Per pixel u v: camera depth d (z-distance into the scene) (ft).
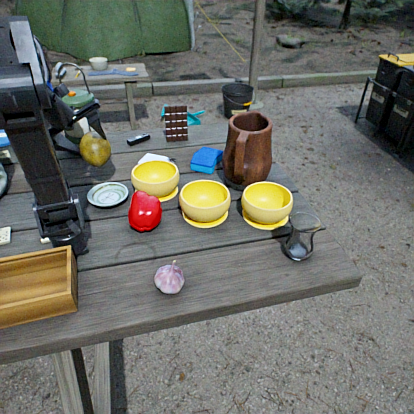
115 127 9.396
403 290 5.267
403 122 8.471
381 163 8.262
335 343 4.543
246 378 4.152
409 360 4.384
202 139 3.722
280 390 4.052
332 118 10.296
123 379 4.106
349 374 4.223
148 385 4.059
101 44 13.651
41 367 4.194
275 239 2.518
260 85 11.986
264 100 11.277
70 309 1.968
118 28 13.772
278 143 8.938
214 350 4.423
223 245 2.472
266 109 10.689
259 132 2.638
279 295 2.145
